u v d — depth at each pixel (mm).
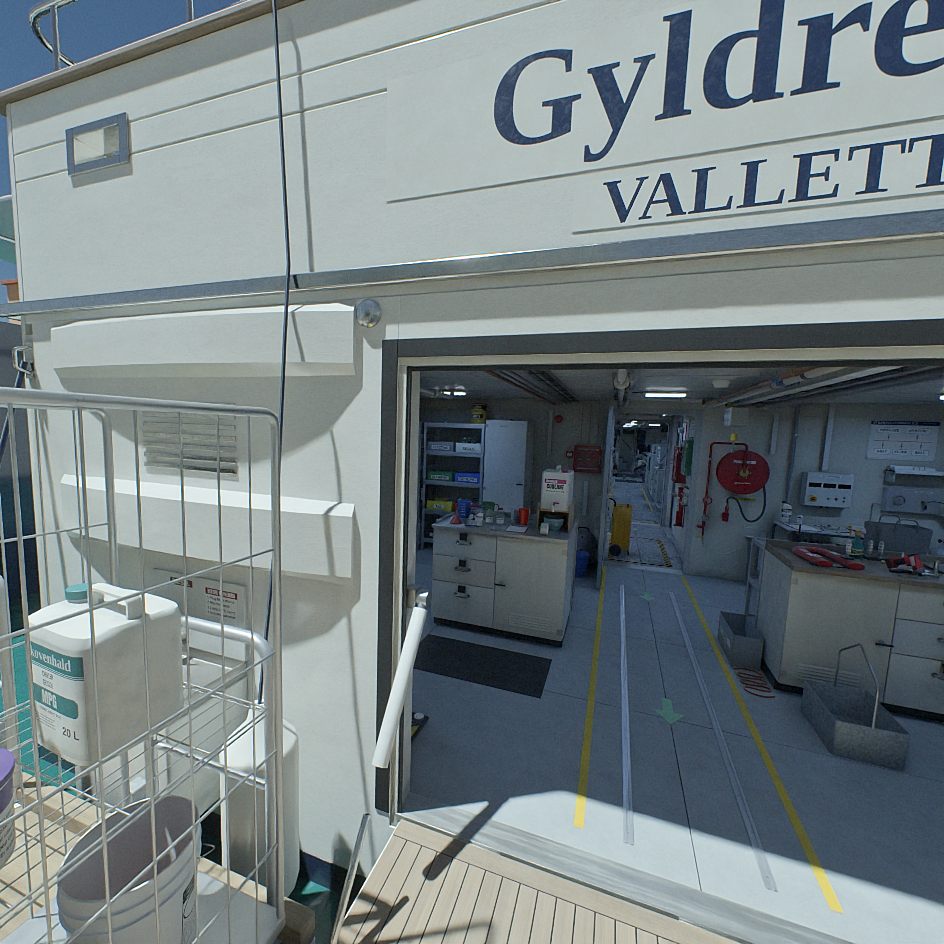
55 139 2196
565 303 1444
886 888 1627
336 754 1937
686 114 1289
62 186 2210
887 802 2019
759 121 1232
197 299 1940
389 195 1624
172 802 1298
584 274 1424
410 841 1743
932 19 1096
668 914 1517
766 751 2320
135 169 2035
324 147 1698
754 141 1240
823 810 1962
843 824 1893
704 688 2879
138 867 1283
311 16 1666
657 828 1841
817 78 1181
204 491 2033
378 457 1732
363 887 1562
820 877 1657
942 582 2514
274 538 1183
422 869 1633
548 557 3267
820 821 1904
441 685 2810
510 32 1433
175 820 1302
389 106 1593
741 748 2337
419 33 1534
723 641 3423
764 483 4797
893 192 1150
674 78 1291
